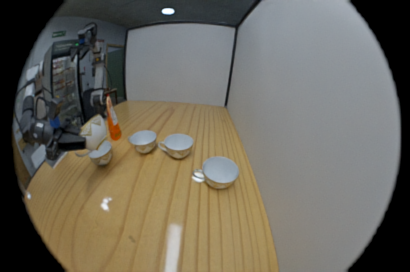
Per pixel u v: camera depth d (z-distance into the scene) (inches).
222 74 35.94
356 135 2.67
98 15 36.44
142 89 38.04
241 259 6.12
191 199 11.41
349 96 2.99
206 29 28.49
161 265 5.12
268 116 13.05
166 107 34.89
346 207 2.29
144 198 10.47
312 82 6.02
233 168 13.67
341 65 3.01
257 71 16.20
